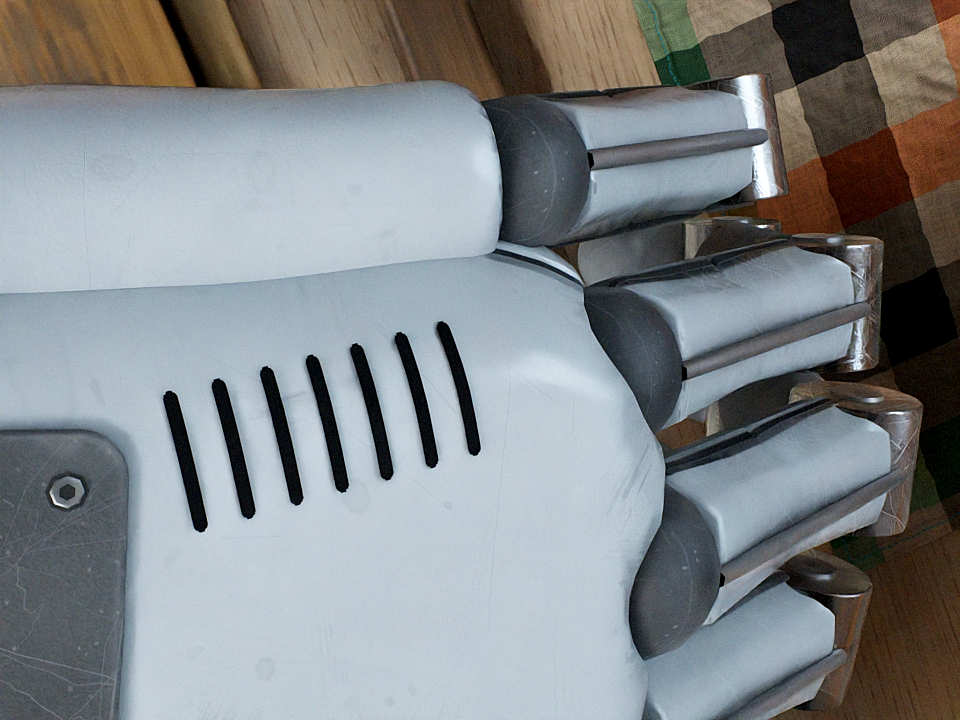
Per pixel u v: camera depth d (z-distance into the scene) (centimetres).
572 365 14.9
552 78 64.4
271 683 14.3
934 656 70.9
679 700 17.8
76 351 13.5
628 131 16.8
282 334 14.1
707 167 18.2
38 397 13.3
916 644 70.7
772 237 21.4
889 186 67.1
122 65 59.2
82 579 13.4
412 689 14.9
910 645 70.7
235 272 14.3
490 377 14.5
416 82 15.3
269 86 62.8
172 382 13.6
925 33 66.3
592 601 15.5
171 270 14.0
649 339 15.7
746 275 18.8
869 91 66.3
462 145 14.8
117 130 14.0
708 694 18.4
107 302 13.8
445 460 14.5
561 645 15.4
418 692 14.9
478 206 14.8
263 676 14.3
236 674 14.2
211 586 13.9
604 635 15.7
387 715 14.8
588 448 15.1
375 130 14.6
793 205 66.6
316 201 14.3
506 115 15.3
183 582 13.8
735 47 65.2
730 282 18.4
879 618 70.3
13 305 13.6
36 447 13.1
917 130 66.9
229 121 14.3
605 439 15.2
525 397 14.7
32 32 58.6
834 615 21.2
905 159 67.0
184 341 13.8
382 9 60.8
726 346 17.3
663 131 17.5
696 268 18.3
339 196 14.4
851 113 66.4
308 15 62.6
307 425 14.0
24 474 13.1
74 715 13.7
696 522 16.4
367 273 14.7
